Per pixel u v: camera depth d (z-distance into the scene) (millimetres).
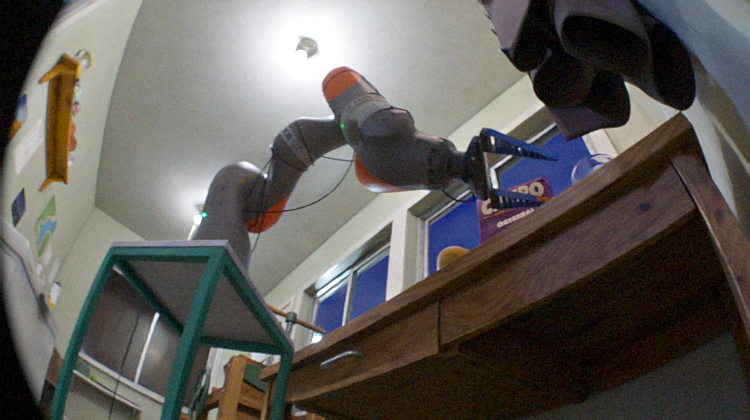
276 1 1670
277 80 2042
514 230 570
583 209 502
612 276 617
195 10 1639
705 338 662
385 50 1916
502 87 2053
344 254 2616
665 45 344
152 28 1668
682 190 387
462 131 2221
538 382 719
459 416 945
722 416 554
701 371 669
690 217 375
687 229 521
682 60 316
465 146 2107
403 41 1874
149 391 2567
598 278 621
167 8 1589
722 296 619
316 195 2720
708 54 233
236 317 843
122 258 661
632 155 449
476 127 2117
